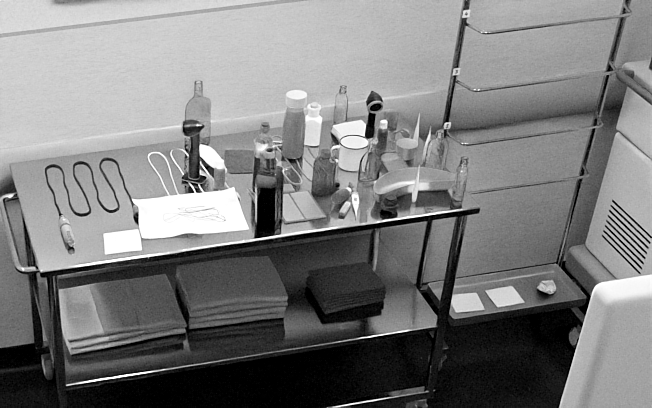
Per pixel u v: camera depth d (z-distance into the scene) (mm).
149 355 3445
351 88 3637
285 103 3625
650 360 1270
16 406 3933
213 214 3225
